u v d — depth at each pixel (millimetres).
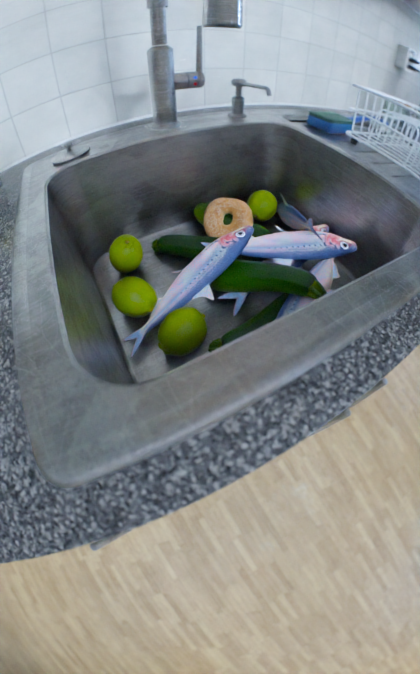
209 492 122
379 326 172
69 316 194
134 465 129
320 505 841
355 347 164
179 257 467
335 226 435
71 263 287
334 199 407
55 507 113
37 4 110
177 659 483
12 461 123
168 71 279
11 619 456
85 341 211
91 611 585
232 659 486
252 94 472
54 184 310
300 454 950
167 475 127
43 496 115
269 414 143
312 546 757
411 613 482
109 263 463
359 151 365
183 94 419
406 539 711
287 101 516
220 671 445
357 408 1034
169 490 123
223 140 403
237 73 411
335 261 468
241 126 391
